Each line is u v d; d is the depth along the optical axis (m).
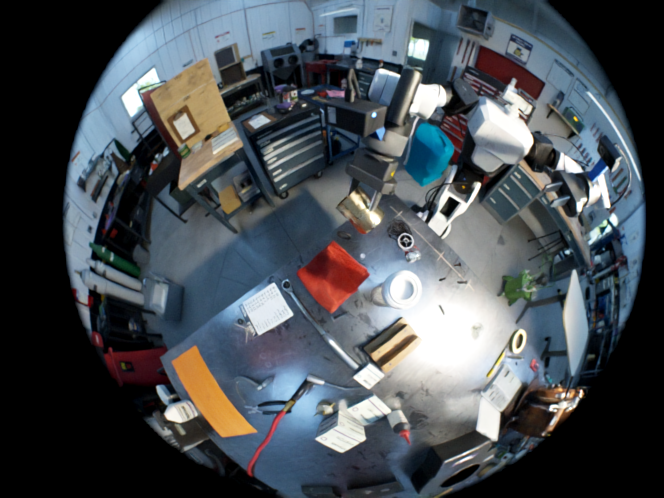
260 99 3.085
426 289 0.513
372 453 0.160
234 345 0.370
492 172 0.532
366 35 1.883
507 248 1.540
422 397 0.308
